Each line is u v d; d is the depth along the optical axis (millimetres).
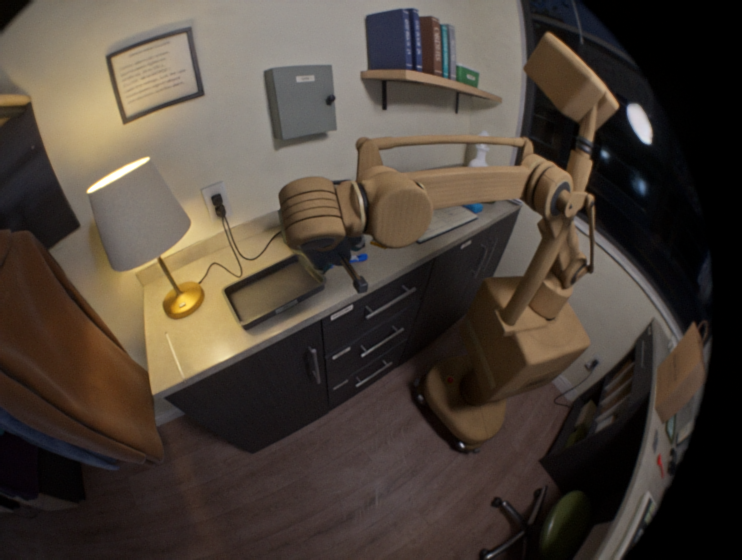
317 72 537
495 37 490
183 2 258
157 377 511
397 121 838
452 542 686
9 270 282
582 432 667
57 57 167
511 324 533
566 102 148
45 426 281
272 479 1058
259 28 414
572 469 566
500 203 937
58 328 451
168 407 1238
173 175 610
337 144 804
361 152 282
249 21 386
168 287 732
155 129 496
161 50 344
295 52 511
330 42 518
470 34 580
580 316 838
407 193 236
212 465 1115
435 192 293
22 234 346
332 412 1282
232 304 643
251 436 911
